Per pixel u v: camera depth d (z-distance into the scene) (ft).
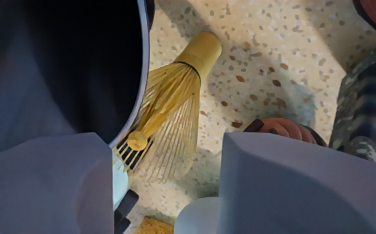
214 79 0.994
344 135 0.645
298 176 0.226
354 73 0.773
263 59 0.914
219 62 0.962
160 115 0.742
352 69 0.799
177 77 0.800
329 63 0.862
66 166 0.230
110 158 0.264
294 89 0.927
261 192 0.259
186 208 1.146
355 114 0.658
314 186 0.213
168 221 1.392
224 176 0.347
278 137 0.329
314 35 0.840
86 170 0.221
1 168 0.231
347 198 0.190
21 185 0.200
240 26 0.890
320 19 0.817
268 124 0.875
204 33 0.921
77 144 0.292
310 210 0.218
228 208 0.321
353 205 0.183
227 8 0.878
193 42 0.895
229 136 0.329
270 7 0.842
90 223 0.227
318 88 0.904
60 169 0.224
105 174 0.254
